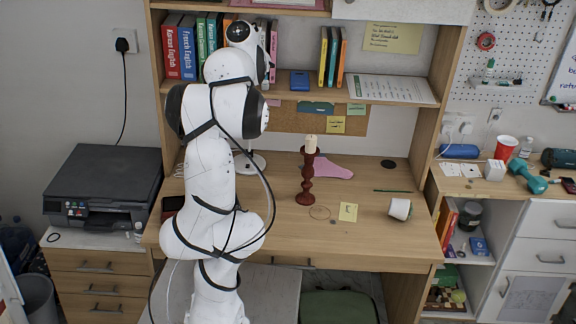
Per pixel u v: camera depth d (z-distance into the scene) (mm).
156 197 1870
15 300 1699
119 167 1904
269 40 1797
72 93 1981
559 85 1862
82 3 1761
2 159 2195
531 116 1956
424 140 1849
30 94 1992
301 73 1793
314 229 1693
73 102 2006
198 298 1254
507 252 1950
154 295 1424
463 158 1991
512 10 1691
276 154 2068
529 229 1864
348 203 1815
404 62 1826
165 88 1686
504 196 1799
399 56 1813
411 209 1709
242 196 1827
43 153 2166
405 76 1843
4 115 2057
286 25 1761
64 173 1858
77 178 1836
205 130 962
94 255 1807
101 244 1785
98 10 1774
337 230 1693
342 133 2018
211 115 964
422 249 1633
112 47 1856
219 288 1203
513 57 1791
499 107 1938
